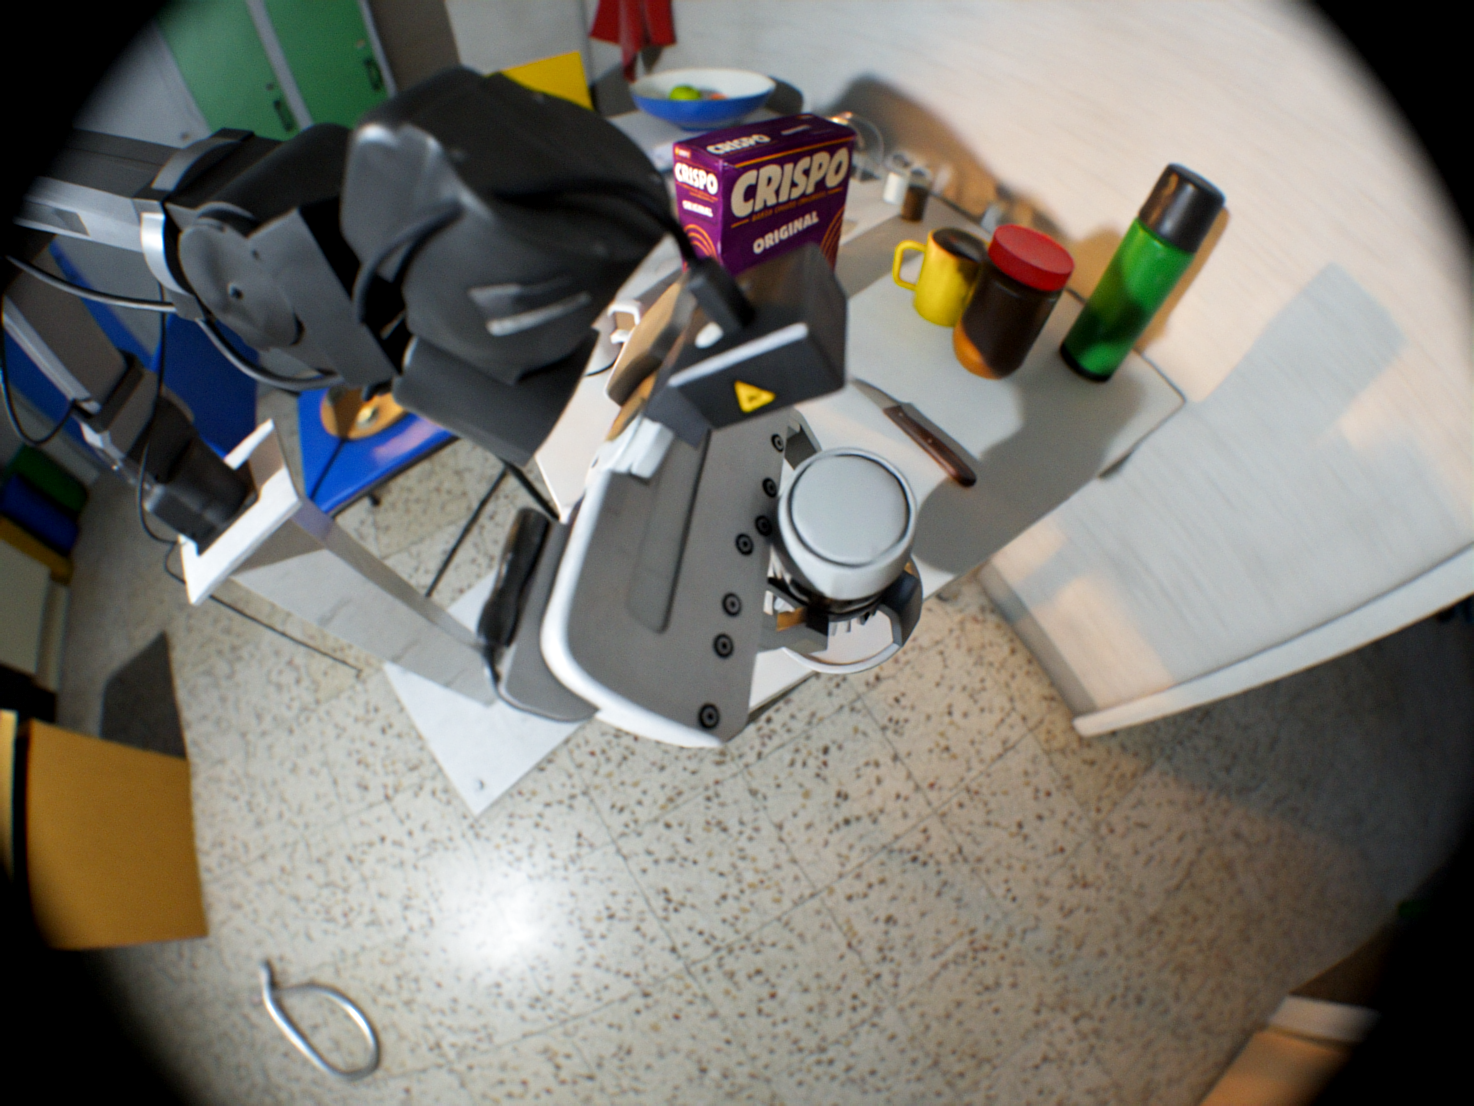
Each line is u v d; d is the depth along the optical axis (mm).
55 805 435
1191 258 343
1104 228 519
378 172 76
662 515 168
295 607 484
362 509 1263
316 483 754
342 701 1017
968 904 860
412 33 1074
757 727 1036
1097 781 964
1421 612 287
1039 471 448
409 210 85
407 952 773
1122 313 425
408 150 72
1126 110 390
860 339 522
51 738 482
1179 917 791
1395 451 288
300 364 1523
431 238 86
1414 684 990
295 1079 564
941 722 1040
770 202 367
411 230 78
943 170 692
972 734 1026
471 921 823
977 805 955
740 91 838
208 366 556
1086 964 771
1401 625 316
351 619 572
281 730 968
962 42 504
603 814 946
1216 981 693
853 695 1069
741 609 176
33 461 966
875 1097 670
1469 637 1056
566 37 1381
